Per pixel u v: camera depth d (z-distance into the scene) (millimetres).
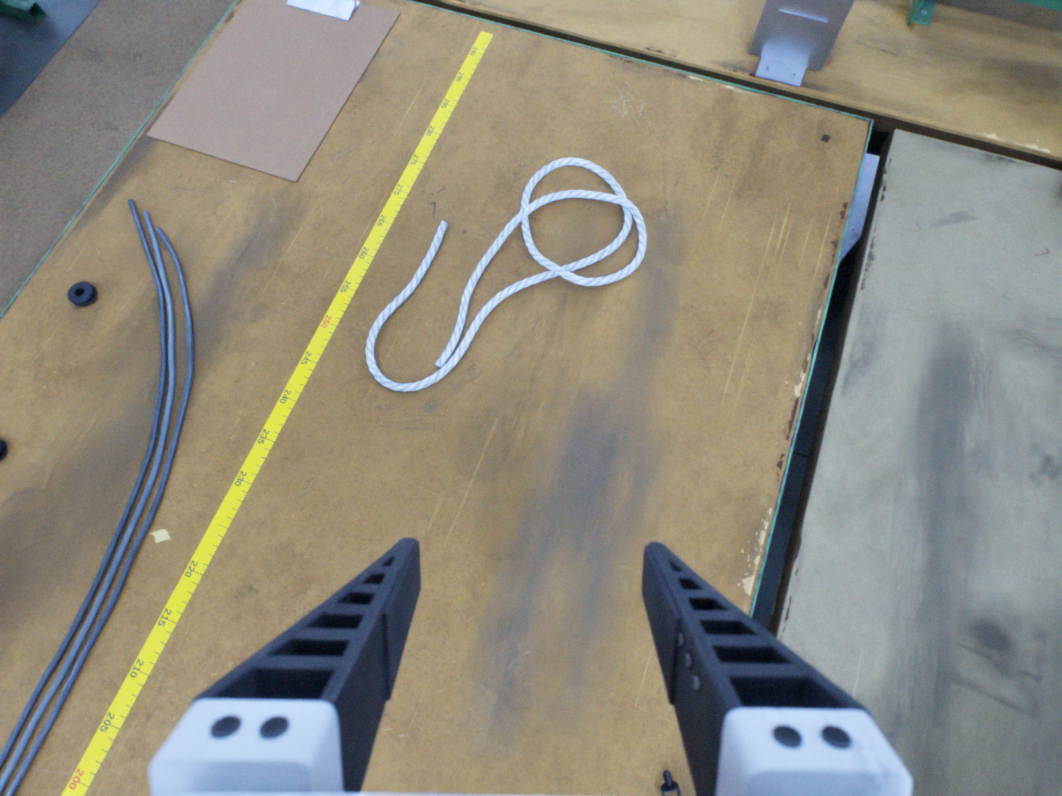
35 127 1990
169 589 635
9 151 1958
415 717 589
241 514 660
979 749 569
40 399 712
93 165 1931
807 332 718
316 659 115
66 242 786
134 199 806
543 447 678
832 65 857
